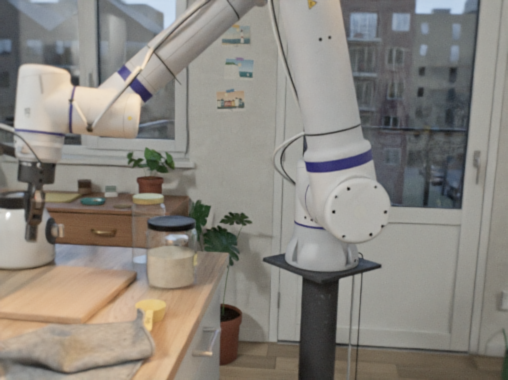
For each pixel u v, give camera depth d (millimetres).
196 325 1175
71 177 3095
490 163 2893
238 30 2883
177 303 1250
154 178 2890
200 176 3032
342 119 1287
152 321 1140
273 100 2930
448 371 2875
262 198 3024
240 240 3074
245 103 2945
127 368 948
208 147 3002
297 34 1259
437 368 2904
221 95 2947
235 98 2943
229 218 2812
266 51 2891
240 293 3126
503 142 2868
